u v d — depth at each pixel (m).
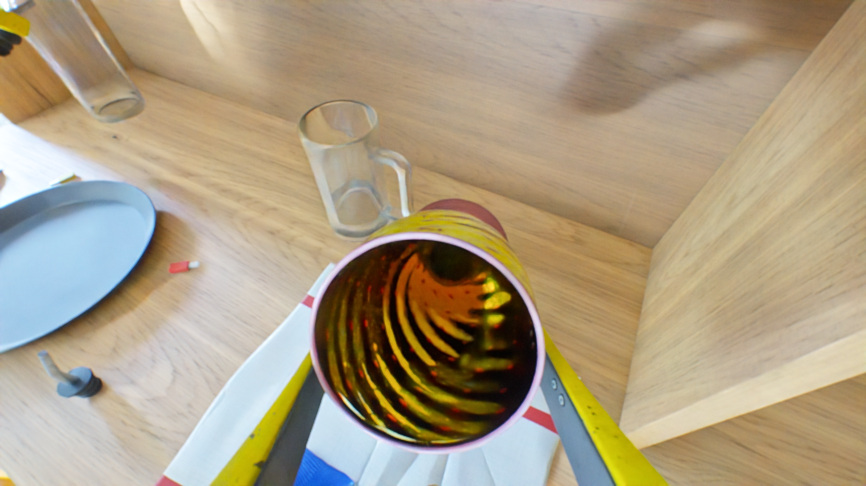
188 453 0.316
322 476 0.297
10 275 0.434
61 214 0.496
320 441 0.321
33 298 0.414
